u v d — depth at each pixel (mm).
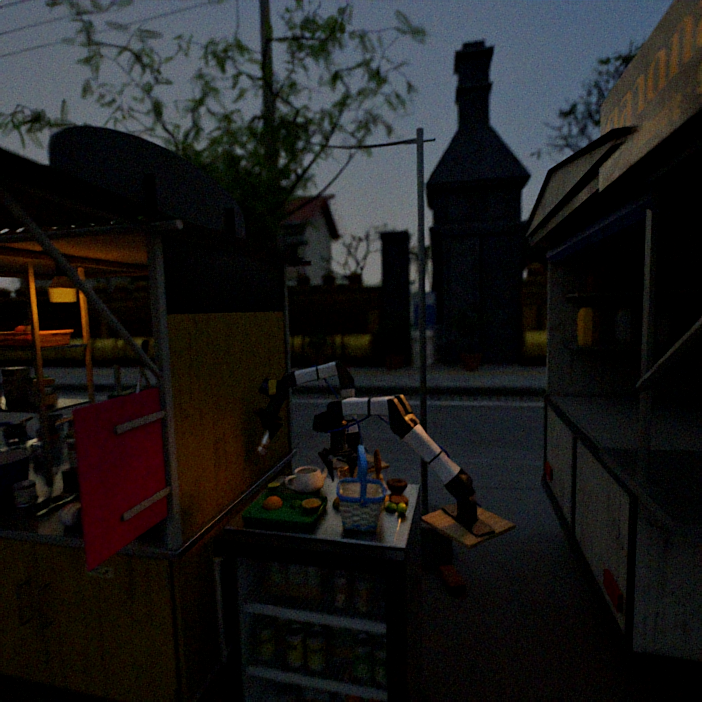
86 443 1039
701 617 1418
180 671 1399
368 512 1320
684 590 1422
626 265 2596
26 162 840
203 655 1497
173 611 1377
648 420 1404
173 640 1376
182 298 1397
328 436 5389
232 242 1653
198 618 1470
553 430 2740
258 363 1919
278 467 2070
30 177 919
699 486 1363
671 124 958
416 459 4478
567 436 2379
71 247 1685
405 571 1236
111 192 1023
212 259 1567
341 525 1392
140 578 1382
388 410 1407
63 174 910
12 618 1543
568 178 1802
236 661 1374
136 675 1426
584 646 1971
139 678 1424
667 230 2456
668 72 971
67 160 966
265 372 1987
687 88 890
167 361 1305
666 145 1031
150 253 1262
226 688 1385
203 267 1512
